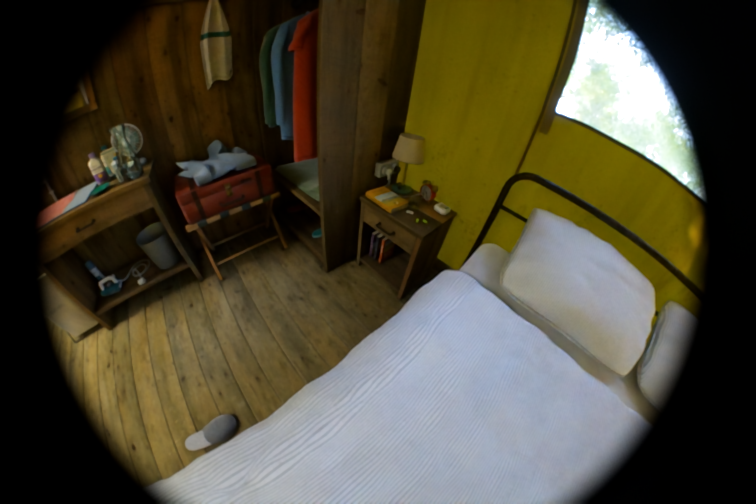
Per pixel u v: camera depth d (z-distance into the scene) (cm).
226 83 90.3
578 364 45.1
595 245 50.6
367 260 136.1
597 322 41.8
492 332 49.9
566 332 49.2
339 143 85.3
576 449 25.0
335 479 24.7
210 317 98.9
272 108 106.7
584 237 53.6
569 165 64.3
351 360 45.4
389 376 40.0
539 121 65.6
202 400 67.1
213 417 63.2
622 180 50.0
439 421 33.5
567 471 22.0
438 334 48.1
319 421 31.8
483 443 29.9
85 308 58.4
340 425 31.9
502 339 48.2
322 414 33.0
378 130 96.3
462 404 36.1
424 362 44.0
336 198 103.4
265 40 79.7
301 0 75.8
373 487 24.0
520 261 59.4
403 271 132.0
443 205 104.5
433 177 117.8
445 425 33.2
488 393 37.3
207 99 88.1
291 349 94.4
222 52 75.7
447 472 26.0
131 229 88.7
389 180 124.0
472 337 48.5
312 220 156.4
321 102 68.2
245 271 126.3
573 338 47.8
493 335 49.2
